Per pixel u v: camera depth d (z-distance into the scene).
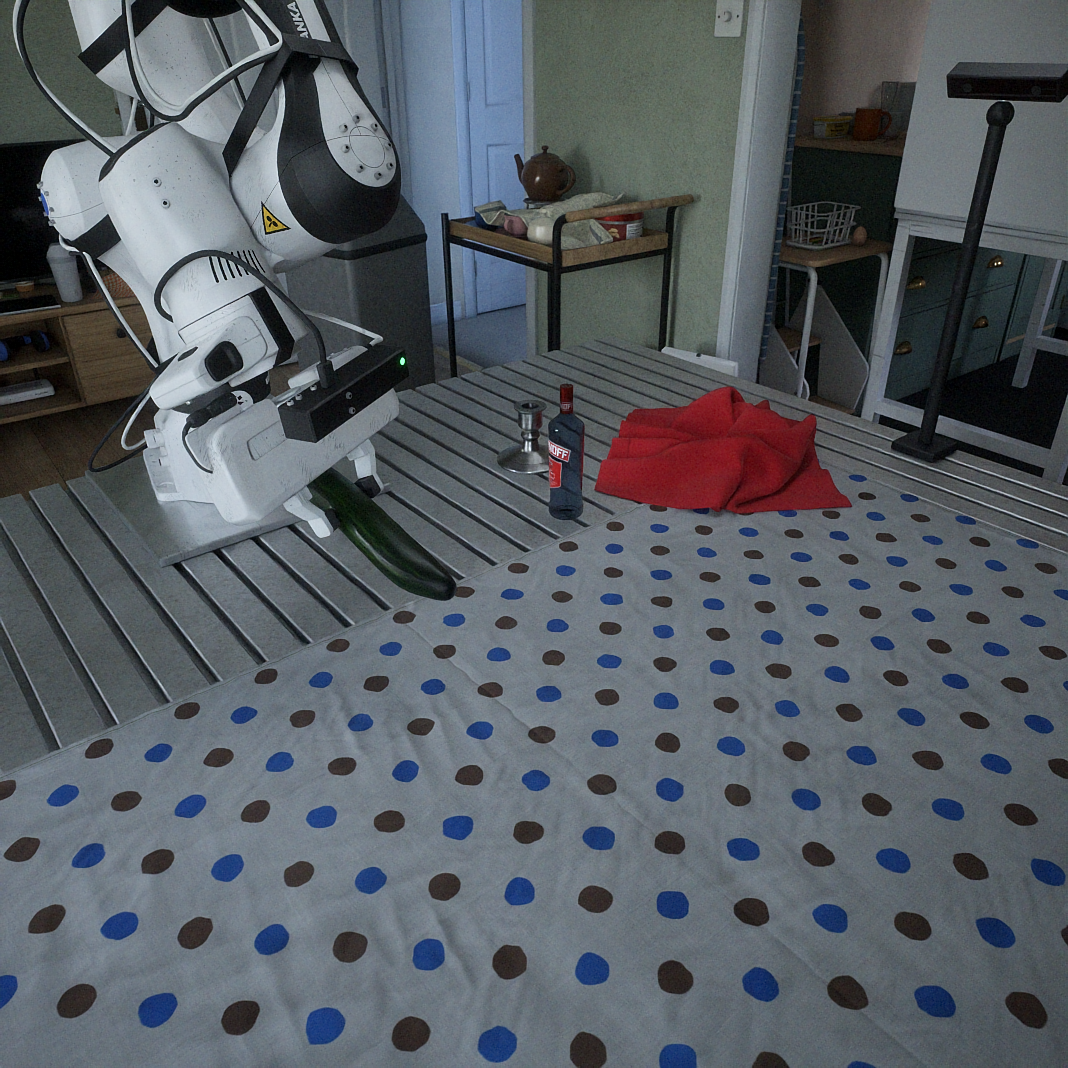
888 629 0.811
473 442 1.196
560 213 2.460
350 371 0.677
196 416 0.645
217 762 0.671
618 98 2.494
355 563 0.924
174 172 0.624
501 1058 0.475
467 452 1.167
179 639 0.831
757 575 0.895
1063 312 3.978
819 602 0.851
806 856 0.589
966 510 1.013
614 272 2.728
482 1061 0.474
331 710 0.722
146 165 0.616
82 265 3.055
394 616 0.837
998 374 3.552
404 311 3.047
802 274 3.162
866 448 1.166
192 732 0.701
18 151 2.819
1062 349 3.197
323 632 0.818
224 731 0.701
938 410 1.124
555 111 2.722
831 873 0.577
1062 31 2.019
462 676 0.758
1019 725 0.698
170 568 0.919
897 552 0.931
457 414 1.284
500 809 0.628
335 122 0.628
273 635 0.815
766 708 0.718
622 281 2.711
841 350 2.949
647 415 1.248
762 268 2.383
